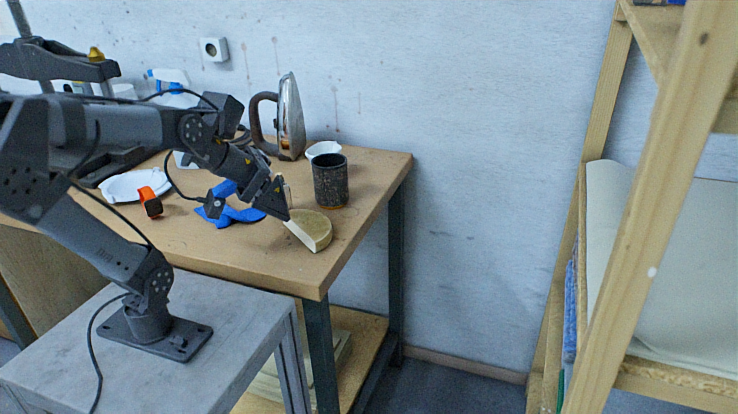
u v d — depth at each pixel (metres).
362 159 1.288
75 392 0.684
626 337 0.561
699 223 0.893
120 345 0.761
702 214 0.919
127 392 0.683
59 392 0.685
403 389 1.661
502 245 1.401
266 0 1.253
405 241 1.516
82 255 0.630
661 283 0.748
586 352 0.593
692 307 0.702
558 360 1.105
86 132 0.570
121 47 1.499
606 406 0.926
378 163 1.265
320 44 1.266
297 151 1.287
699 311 0.694
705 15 0.375
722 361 0.612
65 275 1.770
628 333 0.557
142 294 0.704
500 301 1.512
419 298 1.625
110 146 1.275
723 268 0.778
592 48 1.051
